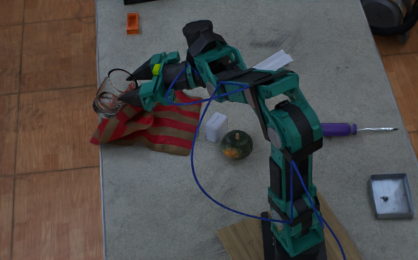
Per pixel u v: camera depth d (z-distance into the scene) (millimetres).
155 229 1725
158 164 1839
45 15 3373
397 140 1867
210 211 1752
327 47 2072
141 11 2179
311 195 1530
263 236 1679
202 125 1911
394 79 3084
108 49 2087
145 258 1679
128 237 1713
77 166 2849
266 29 2121
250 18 2150
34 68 3171
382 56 3166
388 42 3217
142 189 1794
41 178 2818
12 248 2633
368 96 1958
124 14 2173
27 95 3077
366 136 1877
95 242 2642
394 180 1788
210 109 1943
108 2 2207
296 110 1368
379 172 1808
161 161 1844
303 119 1358
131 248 1695
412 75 3096
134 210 1758
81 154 2883
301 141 1359
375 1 3033
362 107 1936
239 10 2172
